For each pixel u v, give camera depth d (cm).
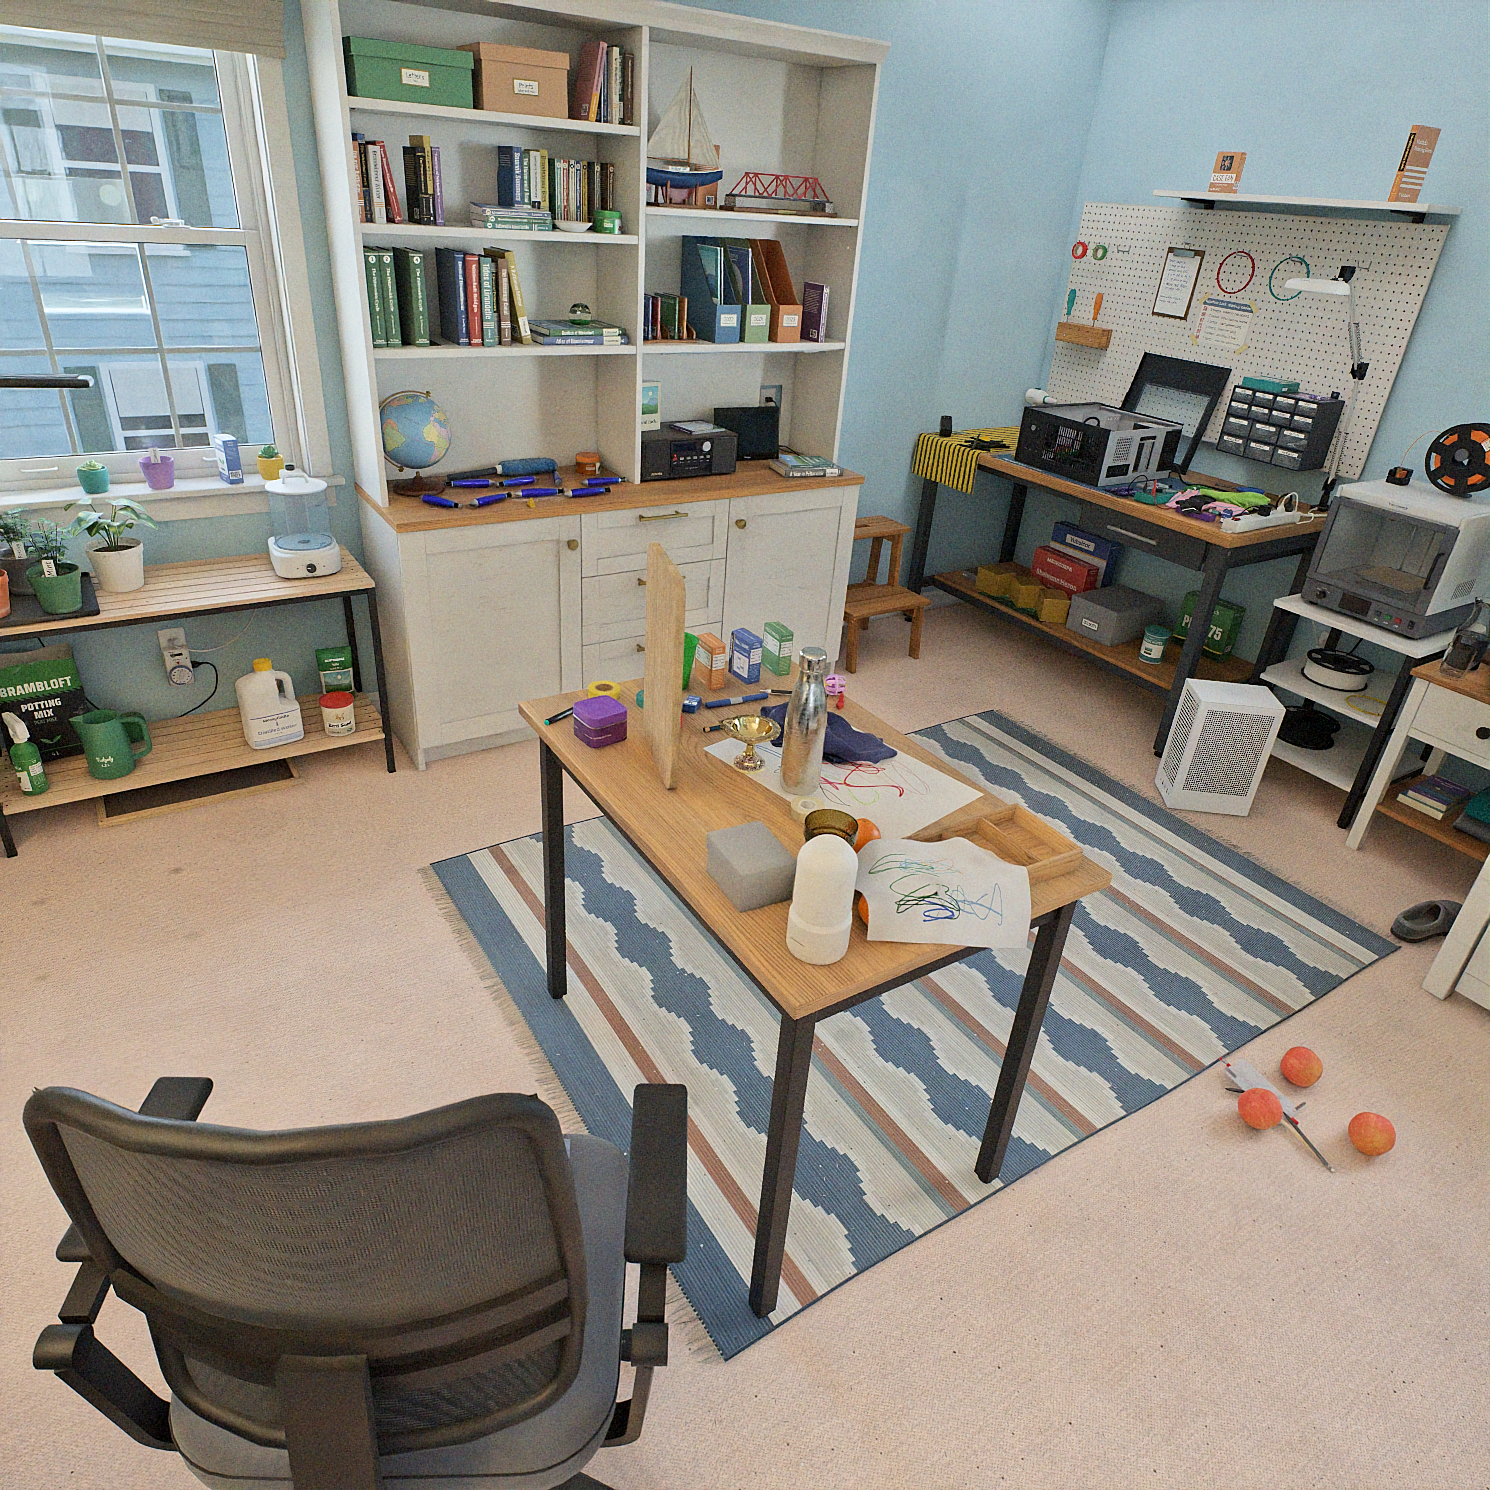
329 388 292.5
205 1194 76.2
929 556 455.9
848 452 405.1
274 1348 86.4
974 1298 175.2
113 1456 145.4
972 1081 217.9
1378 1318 177.0
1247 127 348.9
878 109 346.9
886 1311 172.1
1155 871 292.6
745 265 319.9
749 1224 184.2
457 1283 88.6
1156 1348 169.6
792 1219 185.7
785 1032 139.2
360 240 253.6
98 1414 150.1
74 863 263.1
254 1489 107.0
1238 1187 199.1
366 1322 91.9
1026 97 376.9
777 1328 168.3
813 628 376.5
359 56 240.0
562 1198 84.3
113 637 290.6
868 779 180.6
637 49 271.4
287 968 234.6
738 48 296.9
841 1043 224.9
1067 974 250.4
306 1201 76.5
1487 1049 237.9
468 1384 100.6
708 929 154.9
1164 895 282.5
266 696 286.3
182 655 299.4
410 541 279.2
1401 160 296.4
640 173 283.4
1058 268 422.2
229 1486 106.7
